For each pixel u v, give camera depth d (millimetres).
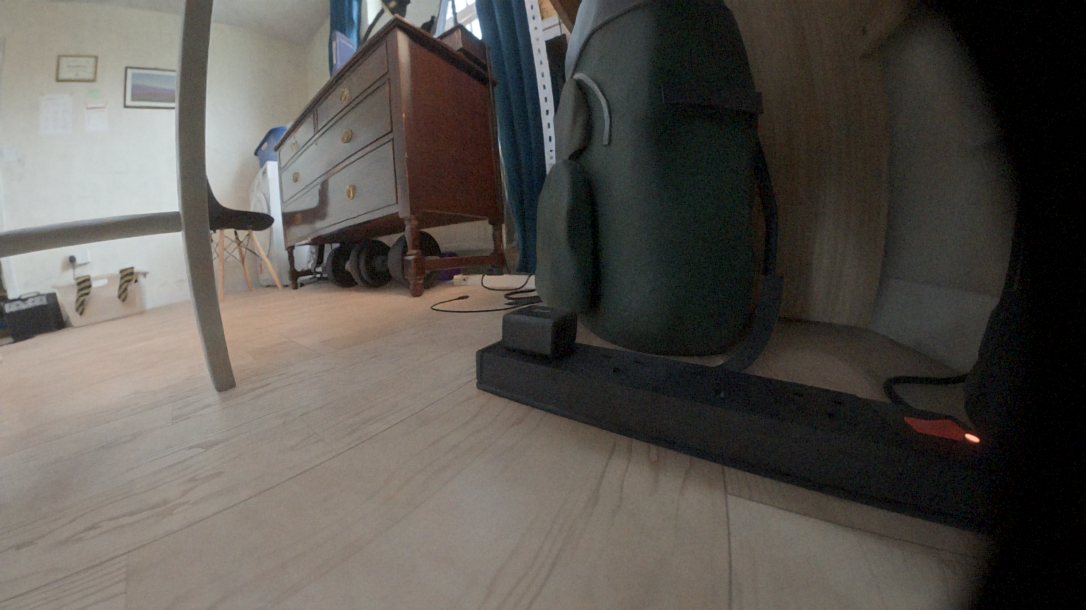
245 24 1502
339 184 867
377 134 683
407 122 615
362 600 72
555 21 486
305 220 1112
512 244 1091
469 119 784
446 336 369
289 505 113
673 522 81
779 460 77
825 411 71
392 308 604
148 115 1308
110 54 986
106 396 224
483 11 785
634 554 74
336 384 246
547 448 142
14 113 696
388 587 77
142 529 87
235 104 1711
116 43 983
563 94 276
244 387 246
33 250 105
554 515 99
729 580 52
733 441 93
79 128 1018
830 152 193
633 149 201
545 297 340
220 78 1567
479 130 826
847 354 160
